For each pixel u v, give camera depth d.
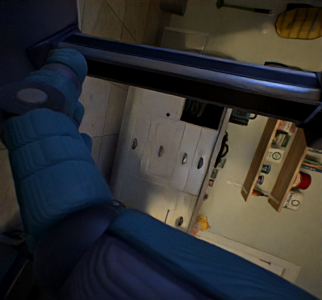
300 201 1.706
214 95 0.423
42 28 0.451
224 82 0.398
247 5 1.725
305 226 1.901
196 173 1.510
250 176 1.837
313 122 0.398
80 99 1.037
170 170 1.560
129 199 1.709
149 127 1.546
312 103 0.364
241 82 0.390
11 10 0.383
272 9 1.686
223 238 2.109
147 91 1.510
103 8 1.009
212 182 1.910
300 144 1.661
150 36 1.755
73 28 0.531
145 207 1.681
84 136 0.120
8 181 0.754
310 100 0.361
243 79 0.391
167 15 1.894
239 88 0.390
